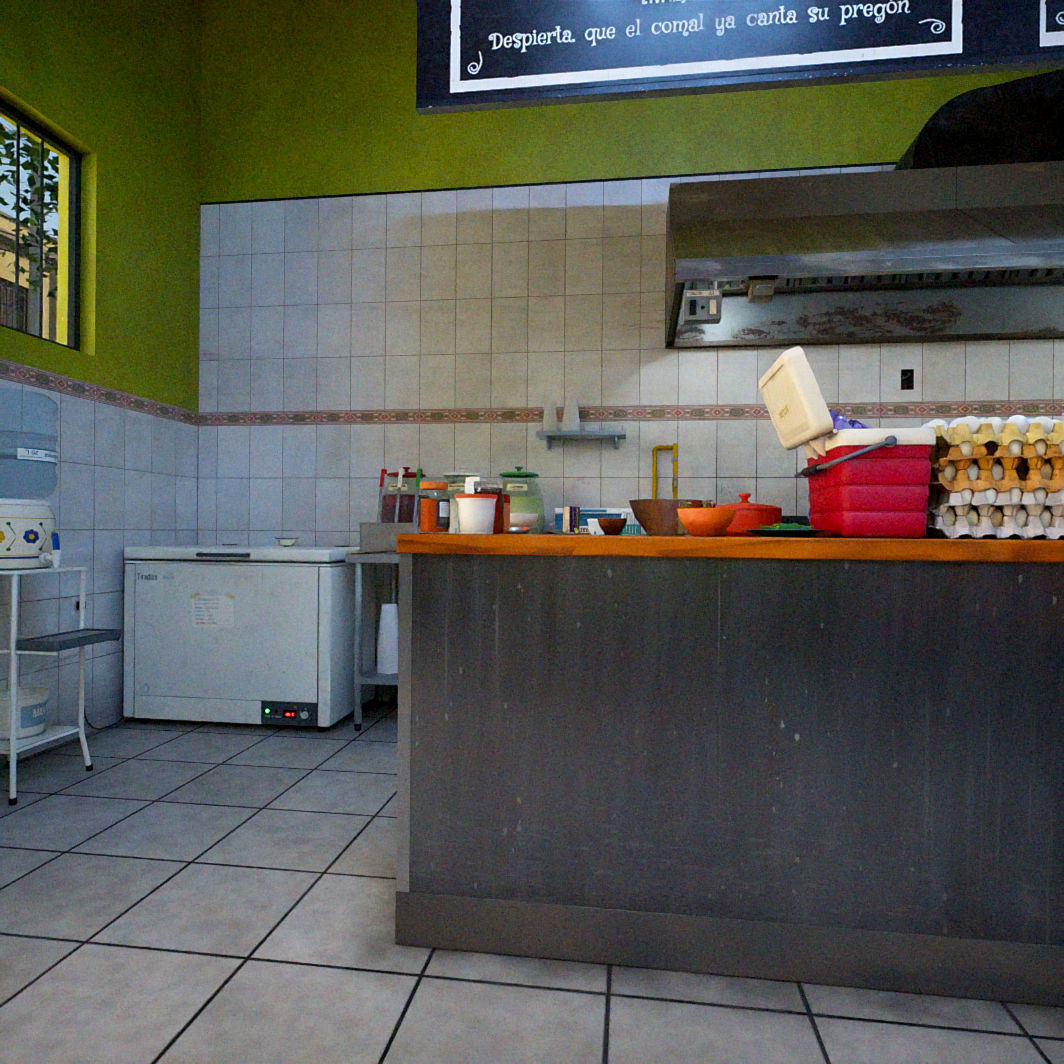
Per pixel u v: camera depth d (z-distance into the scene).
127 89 3.517
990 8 1.995
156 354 3.750
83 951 1.607
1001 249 2.709
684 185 3.385
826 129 3.638
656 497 3.748
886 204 3.259
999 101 3.203
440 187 3.920
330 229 4.000
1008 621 1.461
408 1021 1.388
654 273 3.750
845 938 1.503
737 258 2.845
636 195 3.763
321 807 2.448
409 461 3.936
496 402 3.868
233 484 4.081
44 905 1.800
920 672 1.484
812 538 1.489
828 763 1.510
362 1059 1.288
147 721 3.480
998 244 2.722
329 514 4.000
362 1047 1.318
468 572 1.619
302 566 3.304
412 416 3.933
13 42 2.869
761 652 1.529
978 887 1.468
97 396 3.334
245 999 1.448
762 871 1.529
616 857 1.572
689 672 1.551
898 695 1.490
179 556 3.383
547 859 1.594
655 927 1.558
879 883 1.496
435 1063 1.280
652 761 1.561
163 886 1.900
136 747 3.093
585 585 1.582
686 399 3.727
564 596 1.589
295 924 1.724
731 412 3.695
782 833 1.523
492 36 2.192
